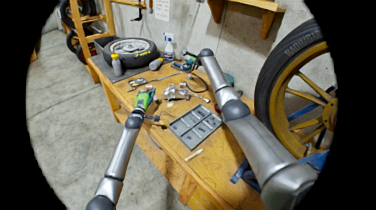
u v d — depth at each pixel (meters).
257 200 0.468
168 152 0.612
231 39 0.847
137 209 1.082
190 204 0.882
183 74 1.085
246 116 0.401
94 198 0.358
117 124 1.731
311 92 0.637
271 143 0.266
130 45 1.161
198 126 0.711
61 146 1.413
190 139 0.650
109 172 0.423
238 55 0.861
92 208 0.325
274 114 0.472
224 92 0.480
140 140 1.361
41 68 2.597
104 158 1.388
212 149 0.623
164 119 0.731
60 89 2.133
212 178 0.527
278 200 0.187
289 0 0.533
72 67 2.671
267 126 0.504
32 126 1.526
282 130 0.490
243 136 0.326
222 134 0.689
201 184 0.508
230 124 0.399
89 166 1.303
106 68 1.057
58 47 3.441
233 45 0.856
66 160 1.307
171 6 1.069
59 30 4.732
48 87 2.146
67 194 1.062
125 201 1.117
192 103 0.842
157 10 1.199
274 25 0.640
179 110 0.789
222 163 0.576
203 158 0.588
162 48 1.399
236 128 0.363
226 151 0.620
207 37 0.967
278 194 0.186
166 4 1.092
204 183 0.511
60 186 1.098
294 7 0.533
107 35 2.060
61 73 2.486
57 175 1.170
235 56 0.879
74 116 1.752
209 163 0.573
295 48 0.336
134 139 0.532
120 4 1.621
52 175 1.154
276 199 0.190
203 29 0.960
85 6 2.249
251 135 0.308
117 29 1.988
